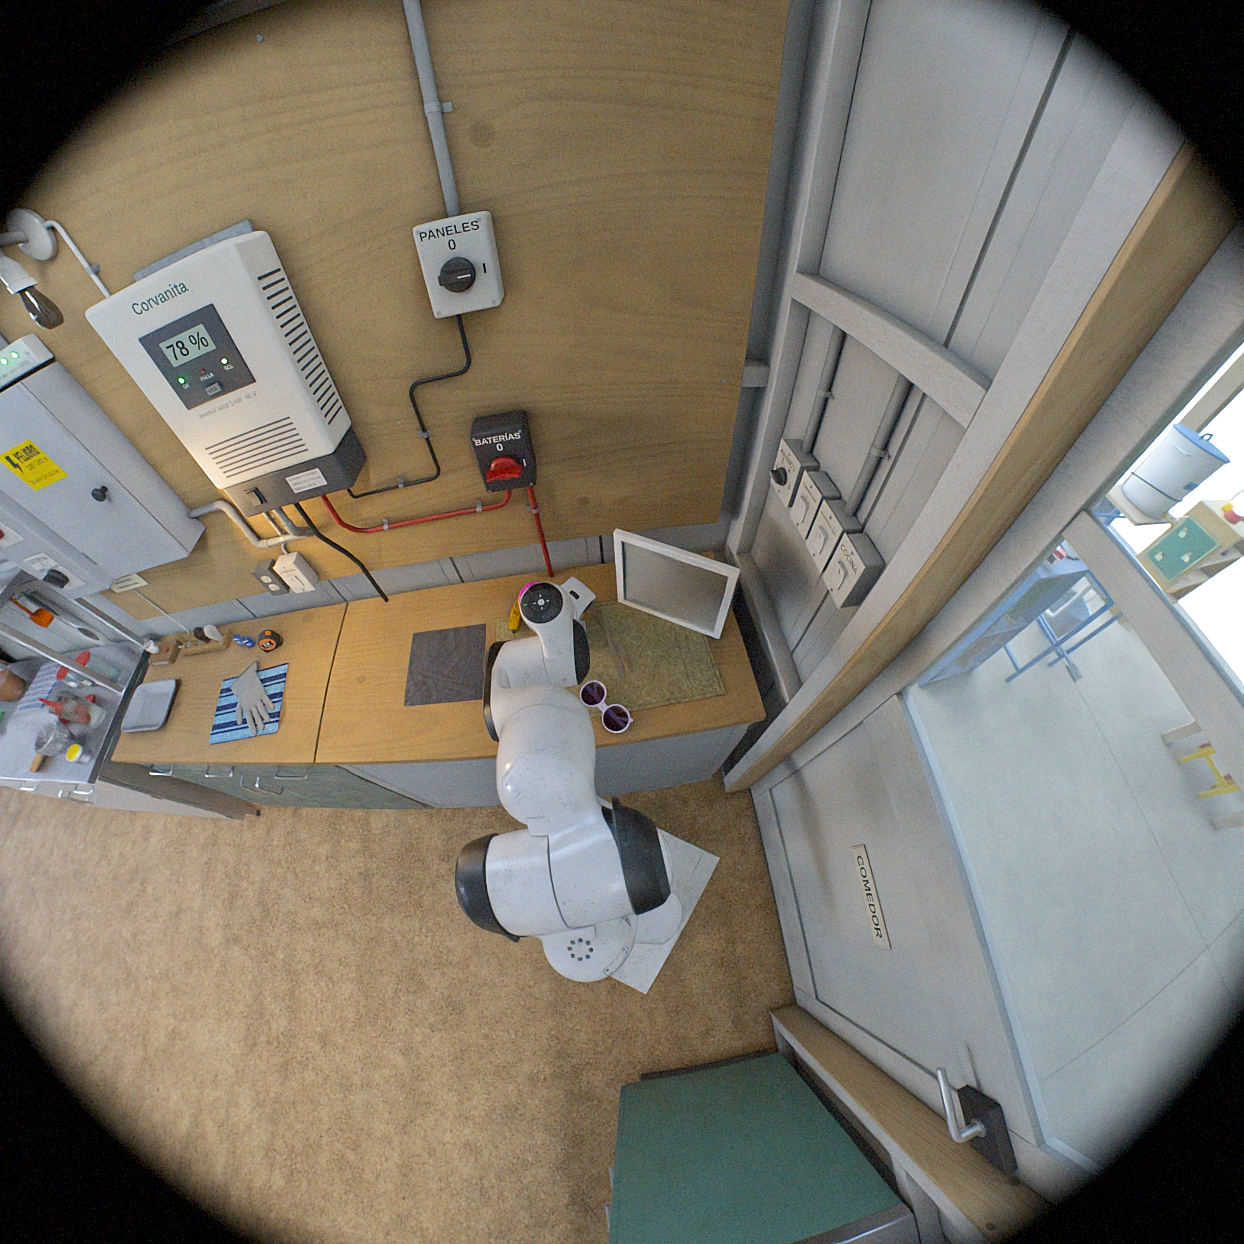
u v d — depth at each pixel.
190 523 0.728
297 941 1.194
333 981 1.121
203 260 0.310
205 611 1.119
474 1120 0.867
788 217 0.523
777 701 1.143
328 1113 0.812
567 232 0.499
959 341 0.350
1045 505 0.332
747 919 1.327
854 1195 0.362
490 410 0.751
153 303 0.321
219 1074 0.813
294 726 0.909
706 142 0.397
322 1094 0.850
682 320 0.651
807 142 0.400
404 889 1.385
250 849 1.399
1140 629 0.242
